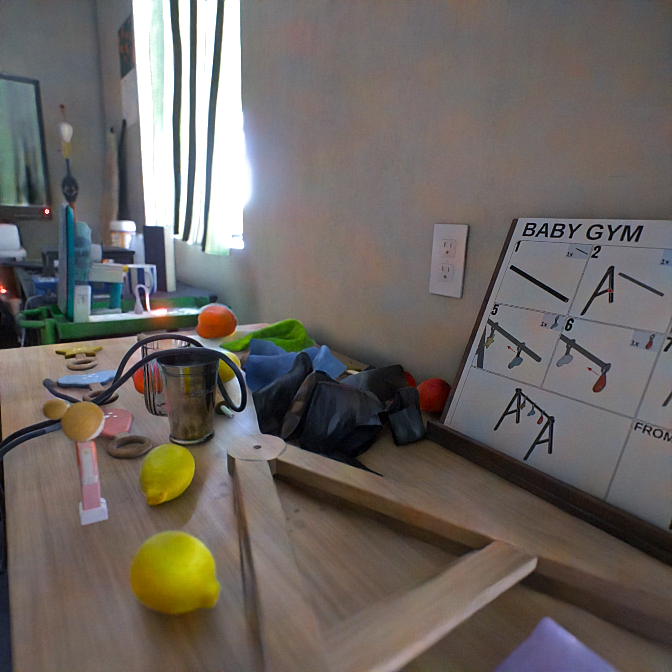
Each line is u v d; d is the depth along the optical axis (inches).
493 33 26.10
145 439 22.79
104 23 99.17
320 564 15.47
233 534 16.77
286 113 44.53
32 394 28.85
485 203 27.73
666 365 18.03
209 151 56.90
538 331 22.31
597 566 13.77
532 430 21.27
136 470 20.73
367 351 38.43
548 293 22.43
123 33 87.76
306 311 45.51
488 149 27.16
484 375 23.87
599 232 21.35
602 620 13.65
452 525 15.61
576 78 22.77
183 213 67.78
